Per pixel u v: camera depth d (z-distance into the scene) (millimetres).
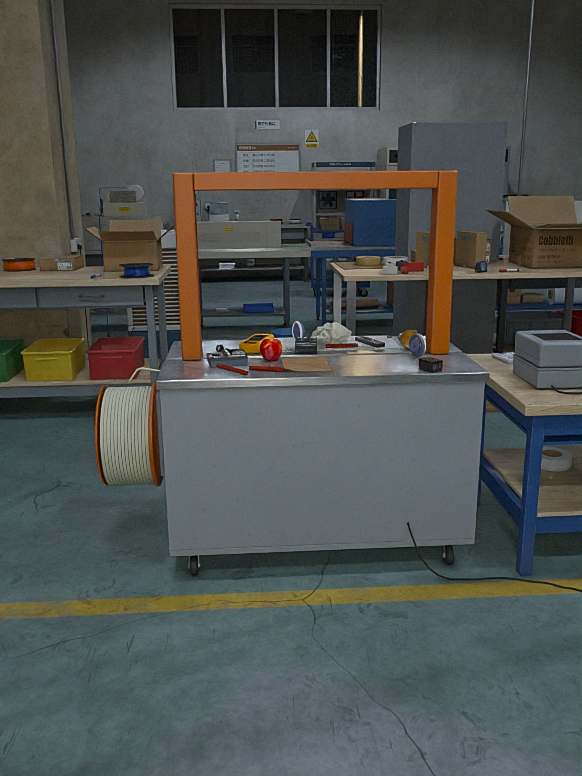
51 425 4305
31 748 1833
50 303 4164
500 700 1987
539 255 4388
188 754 1809
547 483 2799
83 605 2456
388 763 1775
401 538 2610
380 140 10711
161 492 3352
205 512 2533
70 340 4656
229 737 1863
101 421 2575
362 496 2556
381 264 4669
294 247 6742
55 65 4837
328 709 1959
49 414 4513
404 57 10426
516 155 10898
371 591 2523
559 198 4796
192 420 2439
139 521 3065
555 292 7141
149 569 2682
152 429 2575
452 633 2284
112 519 3086
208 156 10612
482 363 2943
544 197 4792
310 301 8744
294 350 2781
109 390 2683
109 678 2091
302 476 2520
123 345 4686
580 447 3174
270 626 2329
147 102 10361
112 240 4398
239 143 10592
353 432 2489
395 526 2596
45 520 3083
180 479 2493
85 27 10050
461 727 1890
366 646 2224
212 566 2699
